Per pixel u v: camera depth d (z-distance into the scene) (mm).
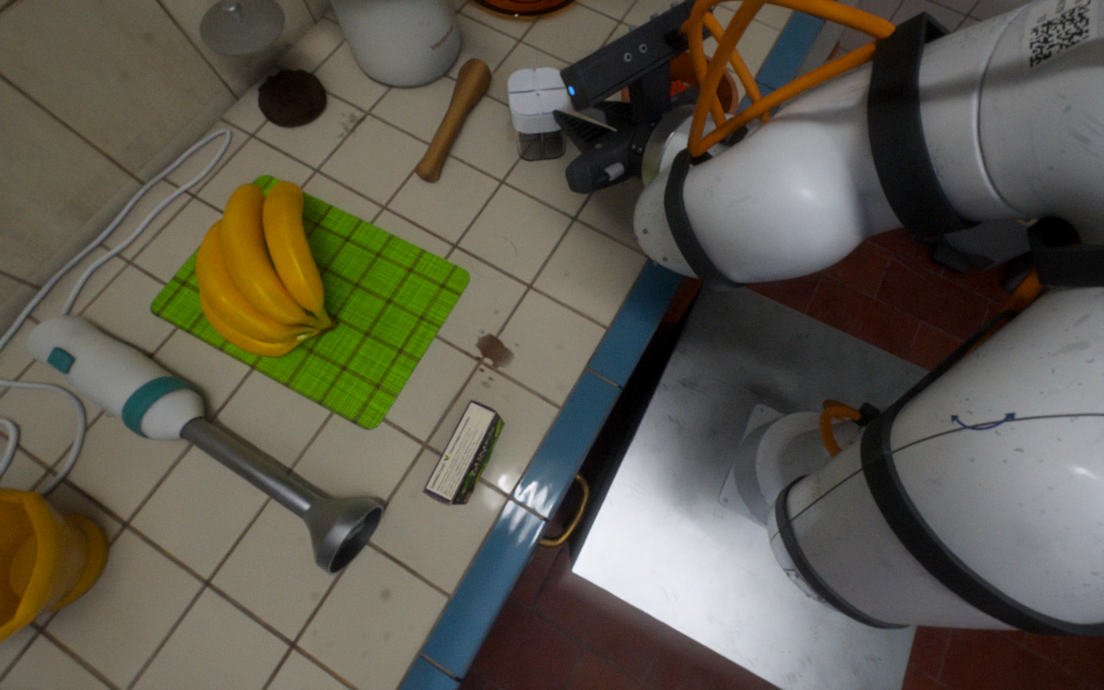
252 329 483
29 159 488
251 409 515
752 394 618
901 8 1339
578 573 550
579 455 506
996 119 174
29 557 452
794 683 520
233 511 483
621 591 545
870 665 527
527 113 541
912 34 211
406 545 477
